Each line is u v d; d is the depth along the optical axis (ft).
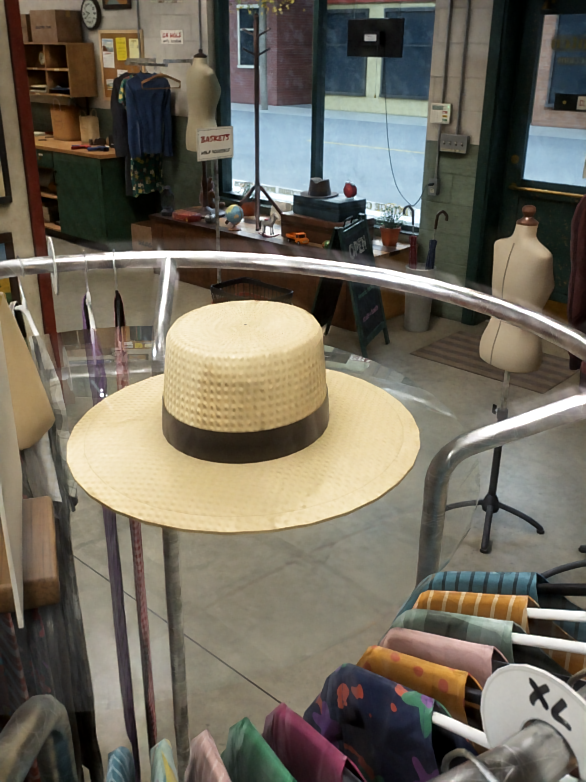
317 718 2.084
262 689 7.959
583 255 8.447
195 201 23.749
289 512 2.207
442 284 3.645
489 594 2.125
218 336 2.454
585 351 2.933
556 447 12.844
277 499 2.249
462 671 1.824
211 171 22.906
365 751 1.948
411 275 3.770
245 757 1.751
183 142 23.354
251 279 15.447
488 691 1.377
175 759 7.158
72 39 24.799
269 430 2.390
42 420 2.643
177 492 2.272
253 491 2.274
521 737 1.252
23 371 2.556
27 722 1.504
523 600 2.074
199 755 1.742
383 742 1.879
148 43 23.139
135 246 23.972
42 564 1.879
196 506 2.217
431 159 17.935
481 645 1.914
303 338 2.447
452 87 17.081
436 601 2.204
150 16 22.755
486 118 16.700
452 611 2.180
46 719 1.560
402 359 16.389
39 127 28.229
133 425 2.647
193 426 2.409
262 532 2.147
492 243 17.991
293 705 7.759
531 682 1.284
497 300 3.421
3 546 1.945
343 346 17.062
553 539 10.434
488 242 17.840
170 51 22.617
